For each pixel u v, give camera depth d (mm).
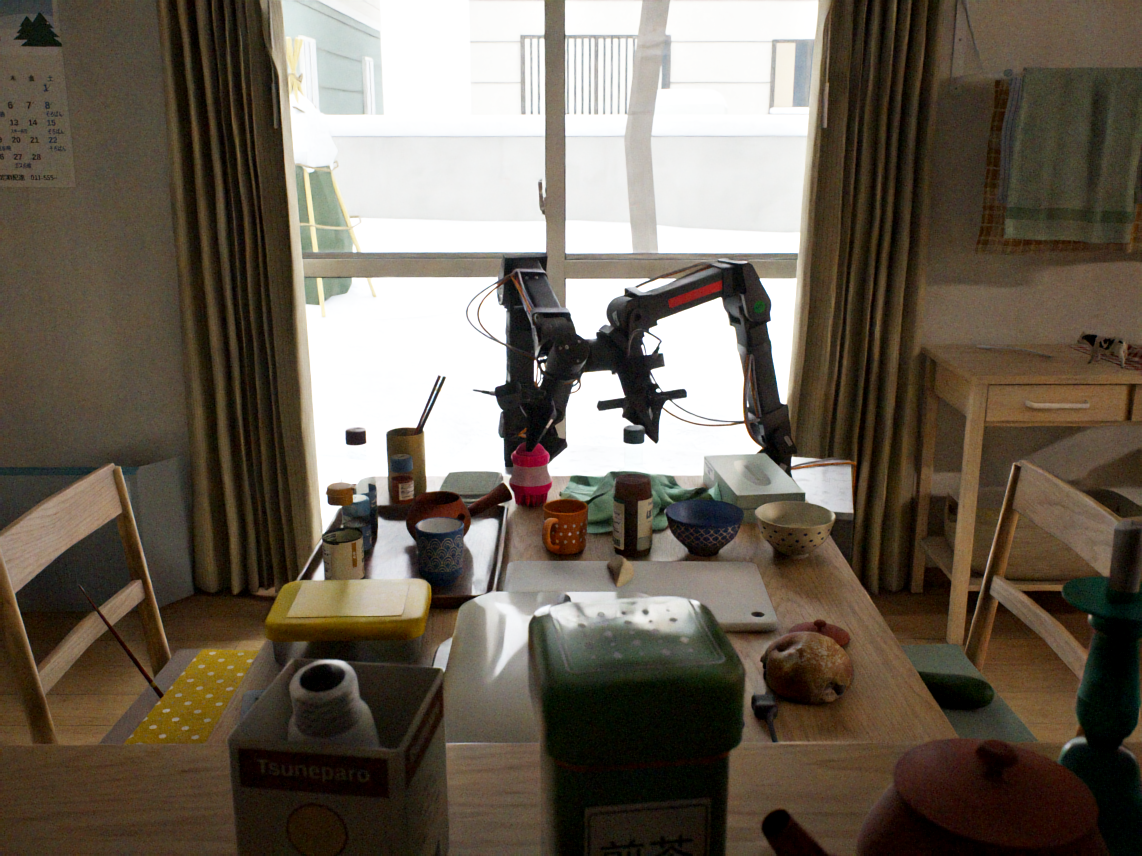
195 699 1811
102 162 3094
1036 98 2714
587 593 1238
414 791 455
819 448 3167
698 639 452
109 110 3059
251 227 3040
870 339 3161
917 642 3042
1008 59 3032
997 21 3007
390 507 1870
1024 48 3025
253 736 466
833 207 3015
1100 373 2839
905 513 3274
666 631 459
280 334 3101
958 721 1756
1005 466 3327
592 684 419
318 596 1407
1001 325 3218
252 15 2885
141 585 1948
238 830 452
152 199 3120
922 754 463
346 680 444
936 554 3201
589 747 423
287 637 1335
